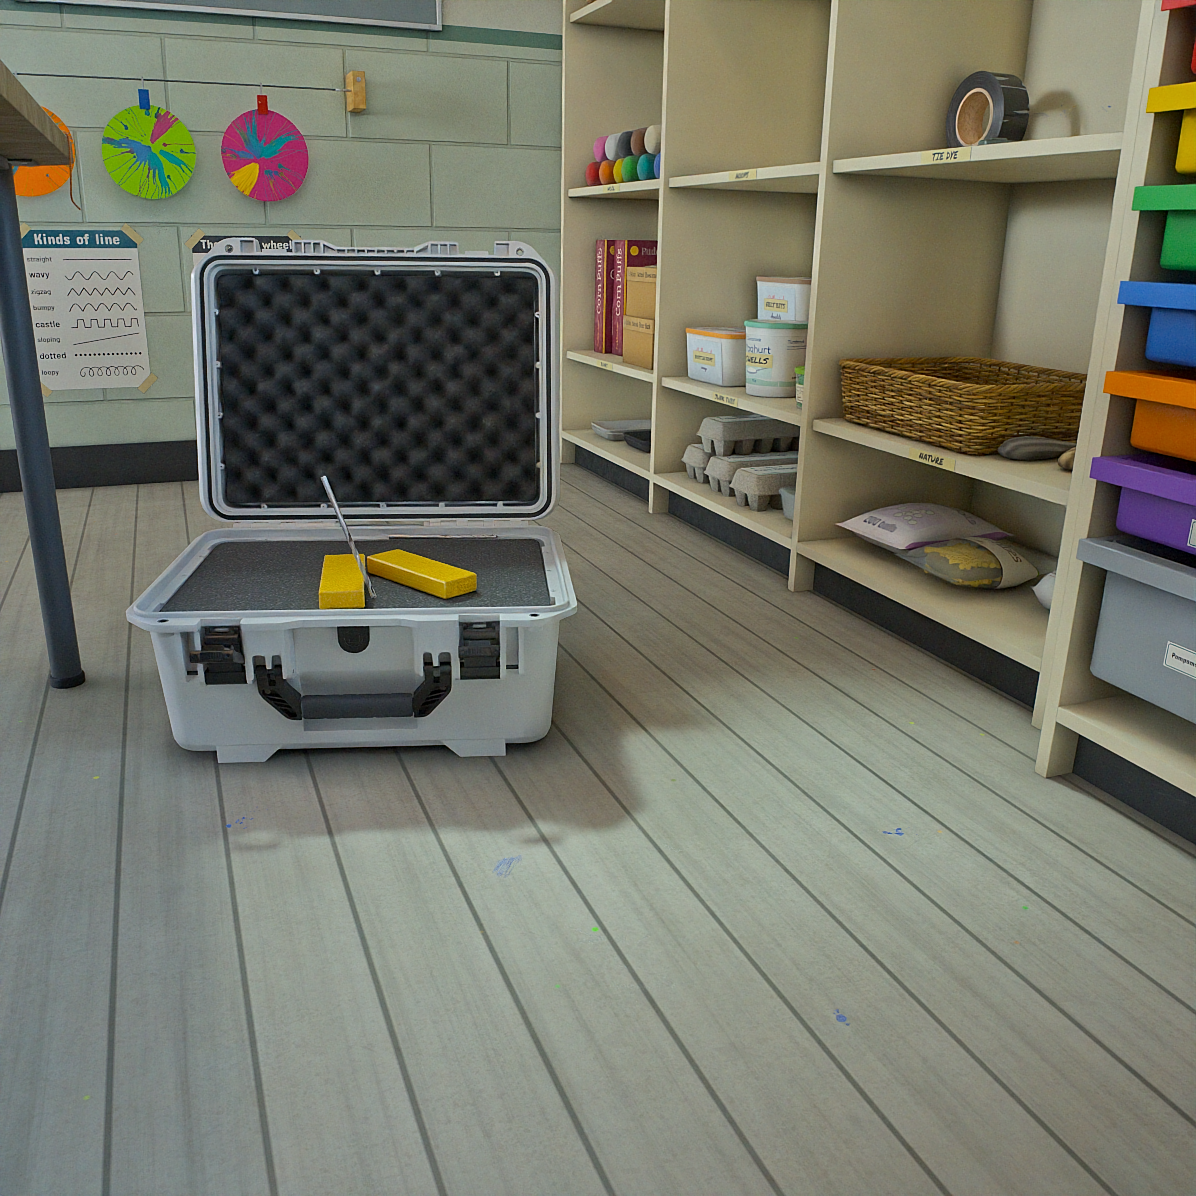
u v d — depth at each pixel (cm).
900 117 164.9
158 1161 68.1
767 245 227.4
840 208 165.9
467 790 116.2
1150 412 103.7
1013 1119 72.8
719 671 149.9
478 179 265.0
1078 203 163.7
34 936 90.1
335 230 256.4
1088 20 157.8
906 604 156.0
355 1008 82.7
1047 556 176.6
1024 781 120.1
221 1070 76.0
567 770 121.0
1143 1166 68.9
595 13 243.8
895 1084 75.9
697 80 210.8
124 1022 80.4
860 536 176.8
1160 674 105.9
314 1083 75.1
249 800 113.1
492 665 117.0
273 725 120.0
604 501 247.2
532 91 263.2
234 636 112.7
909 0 159.4
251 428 148.7
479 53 255.9
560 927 93.1
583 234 271.8
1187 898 98.4
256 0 234.0
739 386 213.3
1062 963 89.2
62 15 222.6
